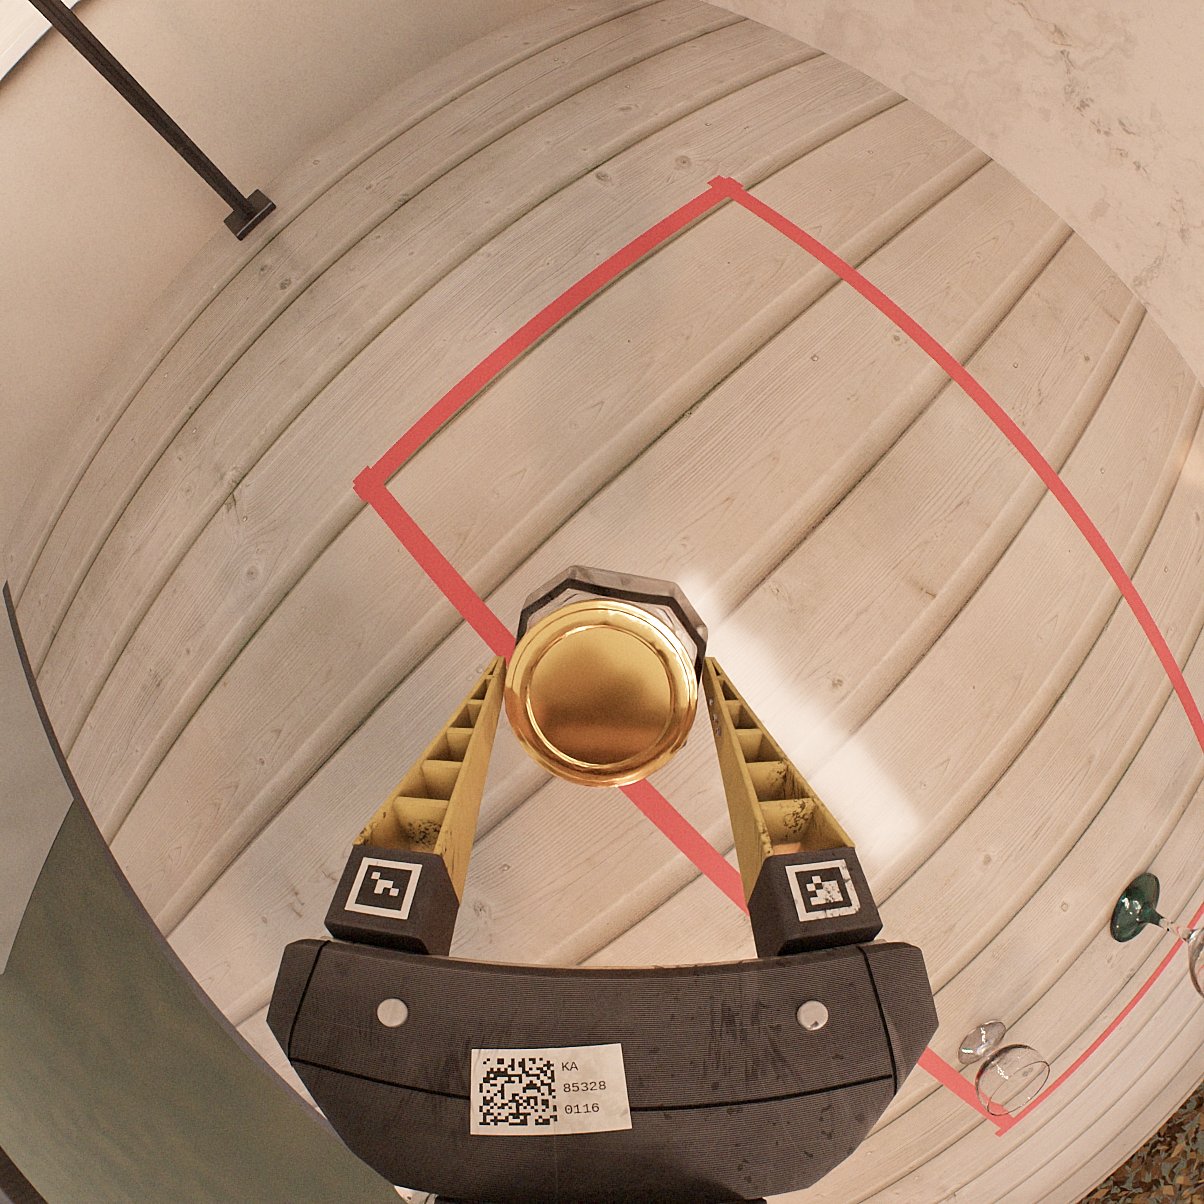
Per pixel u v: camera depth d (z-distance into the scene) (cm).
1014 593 33.9
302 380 41.9
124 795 40.5
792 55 41.1
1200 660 30.5
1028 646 33.4
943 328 36.4
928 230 37.3
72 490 45.3
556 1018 7.2
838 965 7.8
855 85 39.9
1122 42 13.3
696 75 41.7
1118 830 30.4
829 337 37.3
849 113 39.5
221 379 43.3
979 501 34.9
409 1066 6.2
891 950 7.9
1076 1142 24.1
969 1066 29.4
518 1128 5.4
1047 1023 28.7
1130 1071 24.8
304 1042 6.2
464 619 38.1
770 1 38.0
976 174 37.4
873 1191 28.0
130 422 44.7
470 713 16.9
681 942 34.2
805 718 35.0
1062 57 20.0
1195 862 28.0
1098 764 31.4
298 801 38.2
